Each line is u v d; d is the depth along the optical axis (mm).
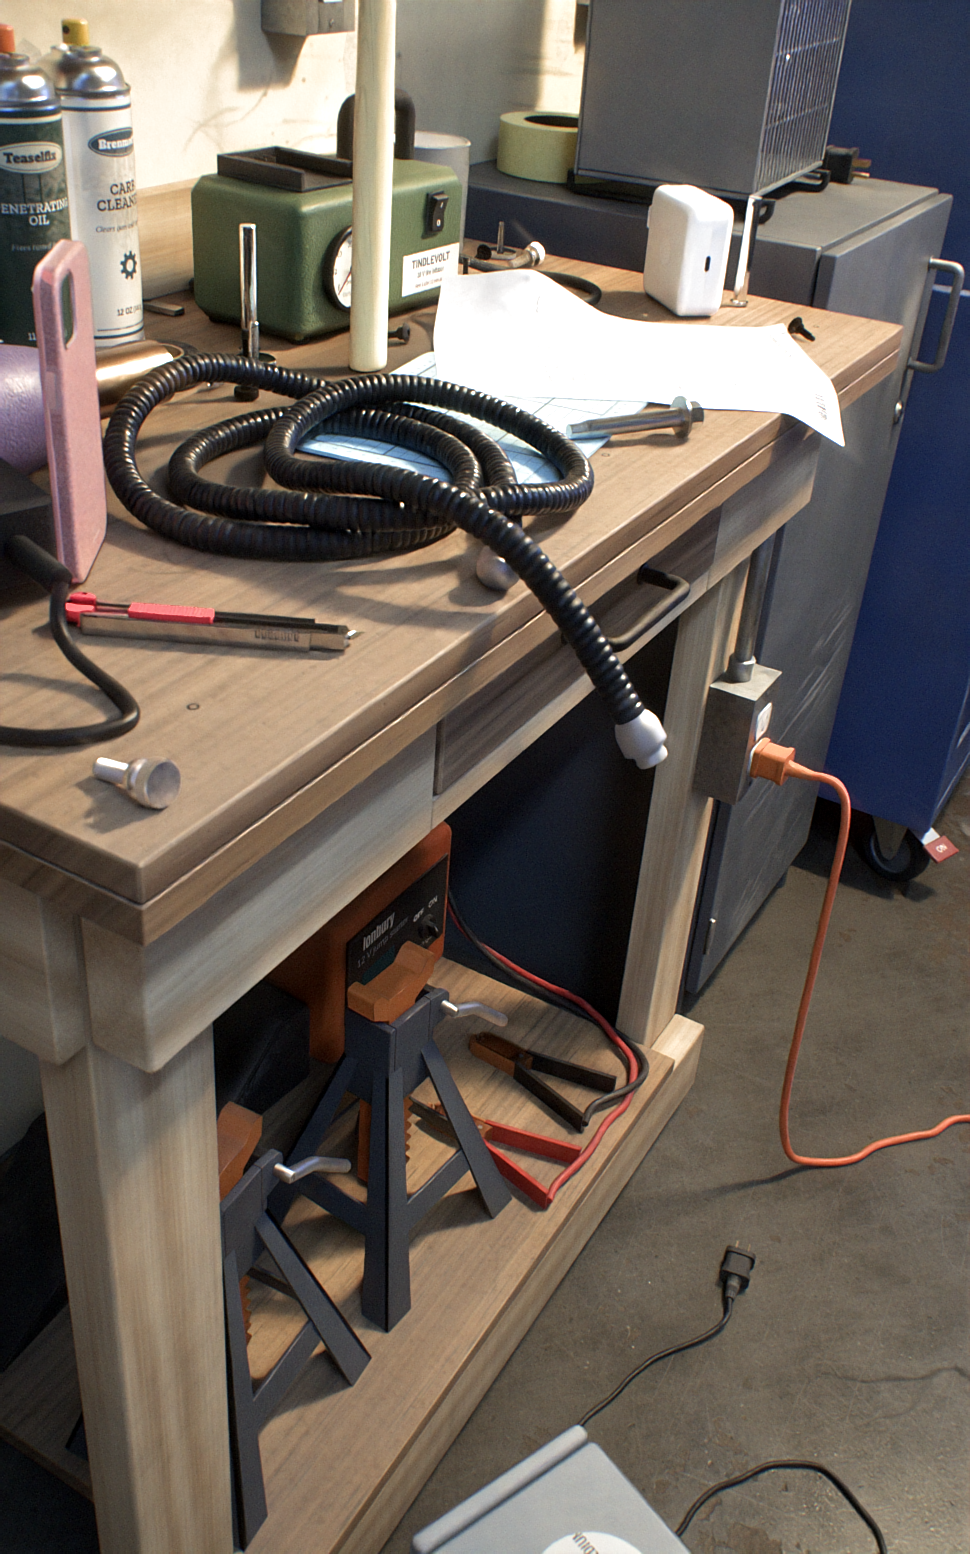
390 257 1106
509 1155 1423
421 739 775
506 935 1849
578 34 1647
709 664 1328
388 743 657
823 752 1923
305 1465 1138
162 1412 851
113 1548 905
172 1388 852
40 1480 1260
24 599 695
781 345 1151
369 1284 1248
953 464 1742
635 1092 1507
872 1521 1268
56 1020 638
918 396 1730
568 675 924
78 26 938
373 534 750
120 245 997
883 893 2072
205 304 1092
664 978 1555
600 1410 1350
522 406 975
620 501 850
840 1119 1687
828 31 1408
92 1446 855
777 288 1316
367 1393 1194
